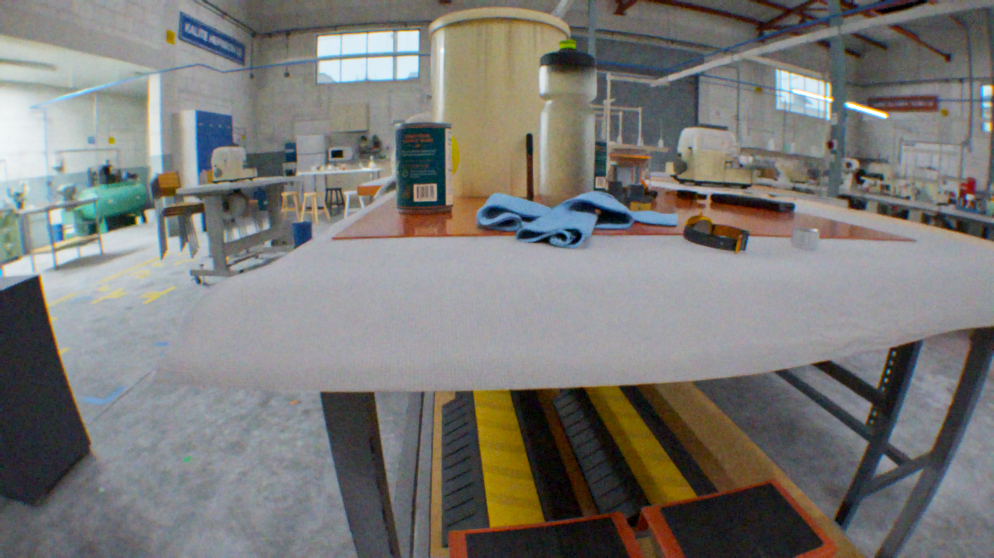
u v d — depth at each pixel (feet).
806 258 0.947
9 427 2.203
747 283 0.684
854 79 30.125
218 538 2.703
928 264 0.854
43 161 15.541
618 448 2.737
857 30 7.290
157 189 11.930
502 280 0.677
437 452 2.933
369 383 0.487
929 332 0.600
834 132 10.082
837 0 8.942
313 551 2.769
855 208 11.311
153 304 8.088
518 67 2.113
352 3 25.132
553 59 1.622
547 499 2.292
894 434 3.710
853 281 0.708
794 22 26.576
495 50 2.078
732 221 1.566
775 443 3.973
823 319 0.611
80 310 7.418
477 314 0.586
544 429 3.143
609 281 0.679
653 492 2.296
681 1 26.787
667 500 2.218
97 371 4.966
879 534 2.466
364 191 5.189
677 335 0.570
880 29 23.463
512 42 2.072
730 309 0.619
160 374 0.458
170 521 2.740
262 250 12.327
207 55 18.855
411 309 0.590
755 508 1.866
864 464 2.184
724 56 28.688
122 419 3.982
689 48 28.309
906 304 0.650
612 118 29.053
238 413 4.505
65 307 7.534
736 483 2.468
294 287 0.633
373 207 1.922
